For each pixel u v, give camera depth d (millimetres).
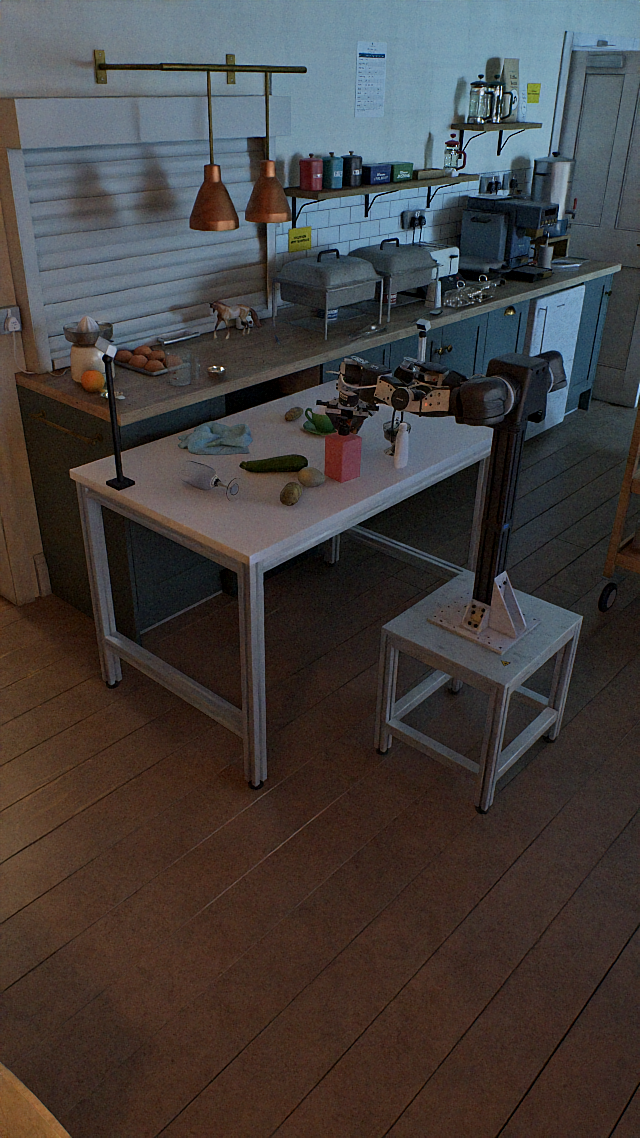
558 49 4833
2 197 2753
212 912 2152
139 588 3038
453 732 2758
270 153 3429
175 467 2570
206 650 3131
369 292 3557
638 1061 1835
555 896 2207
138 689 2928
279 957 2044
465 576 2689
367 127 3909
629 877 2262
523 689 2733
